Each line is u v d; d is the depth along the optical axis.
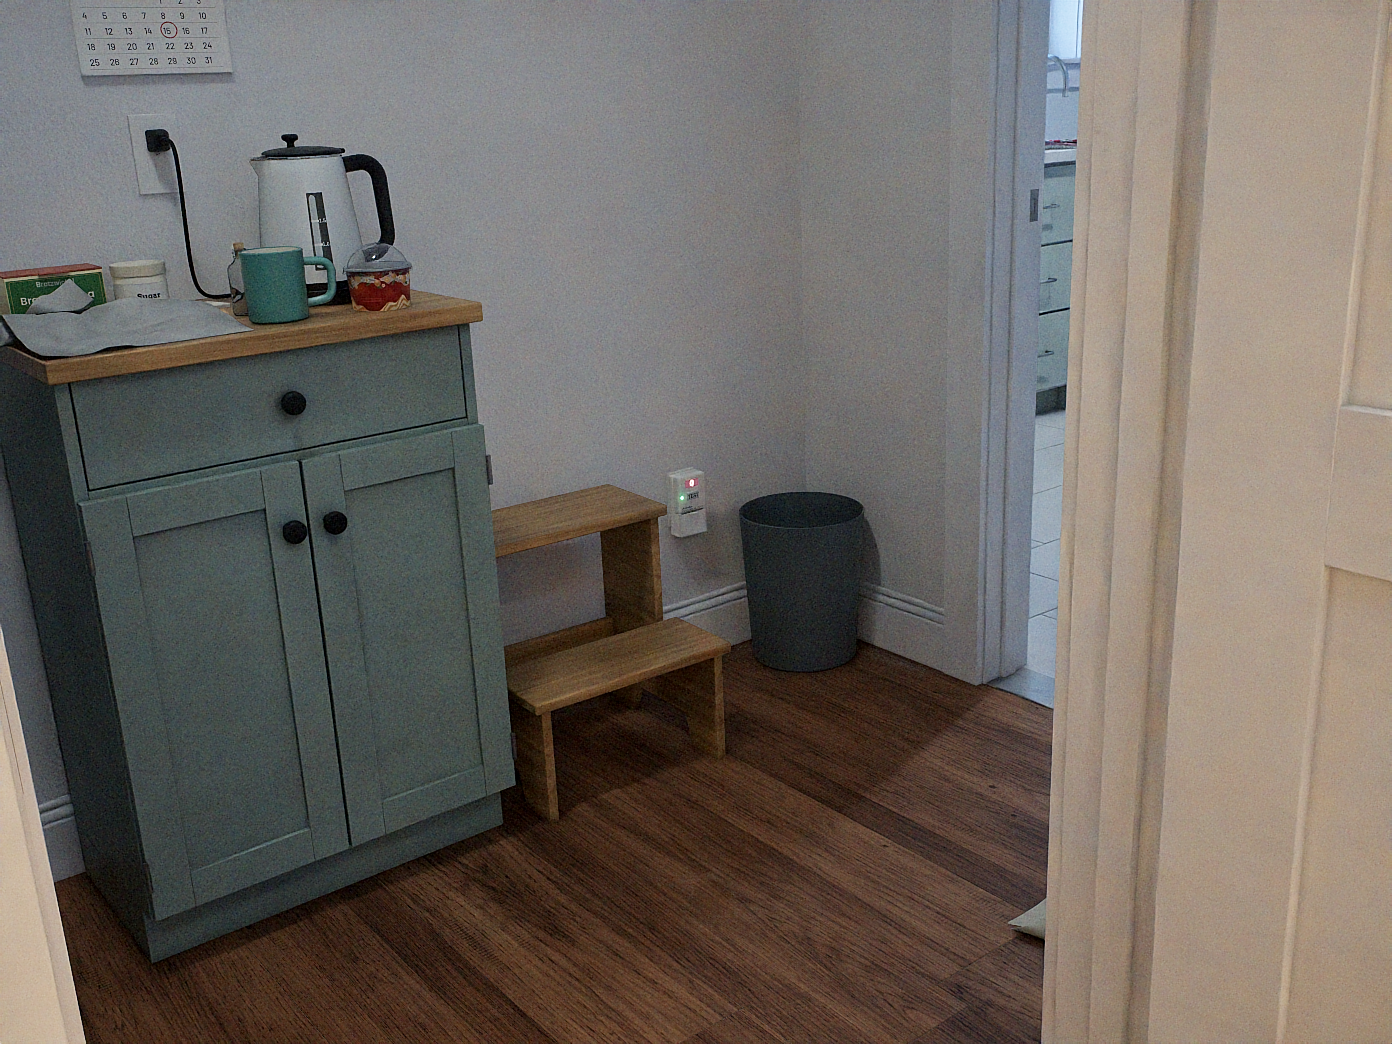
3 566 2.087
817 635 2.853
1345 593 0.988
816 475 3.058
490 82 2.410
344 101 2.258
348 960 1.988
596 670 2.373
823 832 2.271
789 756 2.530
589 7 2.499
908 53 2.593
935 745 2.548
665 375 2.783
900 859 2.184
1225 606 1.053
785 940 1.991
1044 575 3.380
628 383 2.730
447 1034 1.824
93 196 2.055
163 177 2.105
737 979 1.909
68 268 1.972
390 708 2.094
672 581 2.910
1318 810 1.043
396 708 2.101
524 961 1.968
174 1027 1.862
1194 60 1.024
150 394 1.788
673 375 2.795
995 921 2.015
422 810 2.161
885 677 2.845
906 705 2.714
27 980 0.578
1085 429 1.172
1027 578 2.817
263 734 1.974
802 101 2.839
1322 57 0.907
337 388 1.945
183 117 2.109
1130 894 1.234
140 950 2.034
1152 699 1.179
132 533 1.794
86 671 1.919
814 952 1.961
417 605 2.085
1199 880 1.128
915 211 2.664
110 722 1.872
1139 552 1.143
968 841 2.227
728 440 2.923
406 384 2.009
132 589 1.808
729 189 2.783
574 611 2.768
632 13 2.557
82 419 1.743
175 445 1.822
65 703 2.080
